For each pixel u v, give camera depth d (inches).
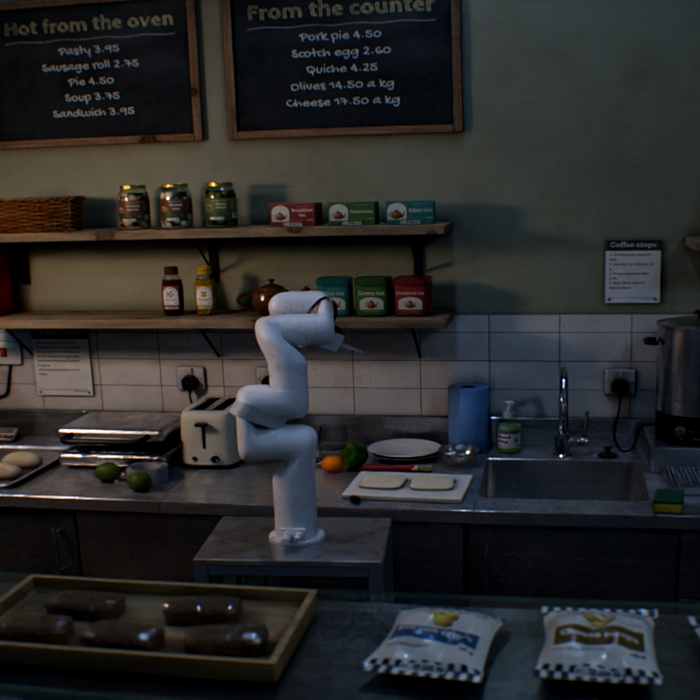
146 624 47.28
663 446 110.64
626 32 112.54
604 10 112.44
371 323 115.48
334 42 118.00
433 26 115.67
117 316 124.12
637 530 98.79
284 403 91.68
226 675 41.99
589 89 114.59
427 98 117.55
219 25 120.32
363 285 116.95
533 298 120.83
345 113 119.57
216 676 42.08
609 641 42.06
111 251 128.85
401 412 126.32
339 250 123.69
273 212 117.60
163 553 108.01
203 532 106.63
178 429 120.49
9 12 124.01
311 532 94.34
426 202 114.29
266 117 121.30
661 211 116.09
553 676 40.63
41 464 121.08
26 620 45.83
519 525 100.80
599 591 100.82
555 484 118.21
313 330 93.52
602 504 101.12
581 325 120.13
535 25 114.10
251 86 120.81
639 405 120.95
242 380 129.08
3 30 124.64
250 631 44.38
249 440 91.62
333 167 121.63
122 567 109.27
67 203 121.56
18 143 127.06
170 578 108.52
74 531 109.80
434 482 107.02
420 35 116.14
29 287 131.91
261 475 114.60
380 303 117.13
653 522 97.54
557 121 115.97
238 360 128.59
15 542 111.43
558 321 120.50
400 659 42.14
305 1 117.55
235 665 41.80
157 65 122.23
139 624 45.31
